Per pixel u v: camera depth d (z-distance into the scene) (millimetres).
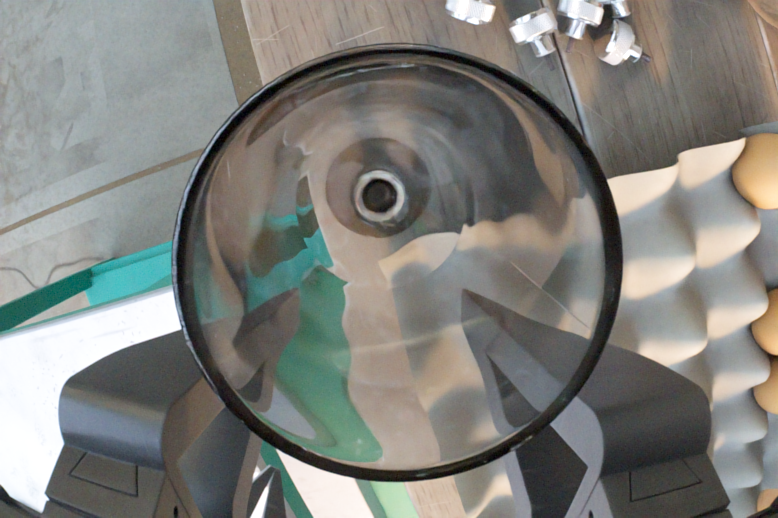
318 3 268
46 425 240
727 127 290
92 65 973
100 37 972
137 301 244
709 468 63
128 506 54
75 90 972
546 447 103
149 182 995
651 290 277
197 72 995
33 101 962
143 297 245
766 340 260
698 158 269
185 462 94
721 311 275
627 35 258
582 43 280
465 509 246
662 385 75
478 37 276
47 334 239
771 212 275
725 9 287
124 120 985
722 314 275
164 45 986
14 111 958
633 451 66
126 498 55
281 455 785
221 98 1001
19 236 970
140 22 979
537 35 256
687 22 285
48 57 961
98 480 57
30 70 958
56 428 241
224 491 89
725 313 274
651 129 285
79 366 242
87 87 974
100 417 62
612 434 66
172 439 66
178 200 1001
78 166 979
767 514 55
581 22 264
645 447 66
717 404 292
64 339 240
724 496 57
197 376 79
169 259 858
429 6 273
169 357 84
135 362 79
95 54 973
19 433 238
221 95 1001
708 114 288
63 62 966
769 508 55
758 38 290
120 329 243
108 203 988
